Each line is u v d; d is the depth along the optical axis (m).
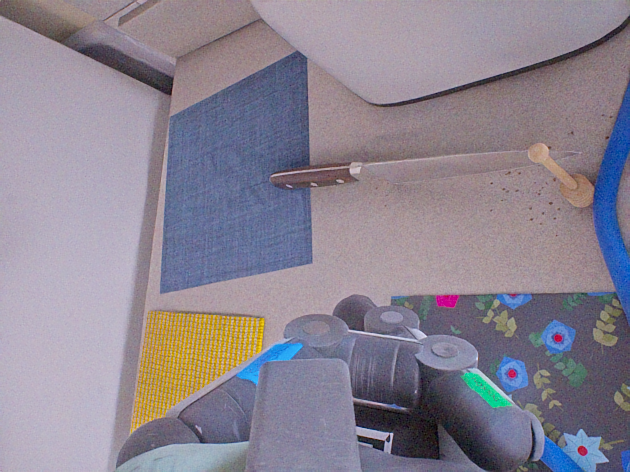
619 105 0.417
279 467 0.065
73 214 0.748
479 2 0.379
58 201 0.733
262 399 0.077
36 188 0.712
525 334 0.426
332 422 0.072
